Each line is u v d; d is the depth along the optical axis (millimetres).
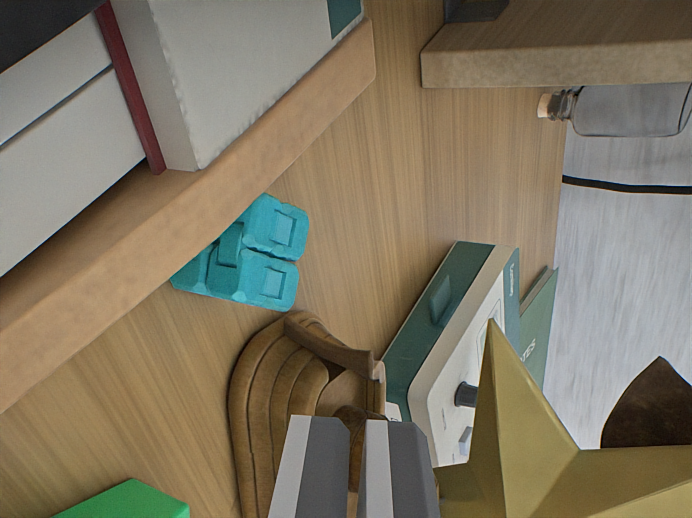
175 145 207
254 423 356
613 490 296
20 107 178
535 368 768
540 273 712
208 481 368
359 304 439
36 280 191
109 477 308
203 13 194
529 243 657
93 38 189
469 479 352
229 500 390
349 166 383
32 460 271
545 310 726
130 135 206
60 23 168
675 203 663
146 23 184
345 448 99
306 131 238
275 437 358
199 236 213
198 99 201
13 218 185
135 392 304
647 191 627
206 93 202
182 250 211
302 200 359
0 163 178
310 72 234
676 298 729
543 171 624
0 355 180
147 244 201
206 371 339
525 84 386
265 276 288
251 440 362
